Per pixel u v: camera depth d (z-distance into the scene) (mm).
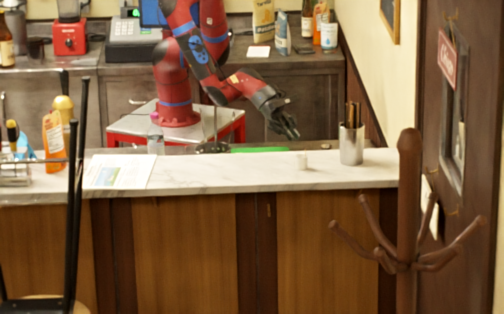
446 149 3457
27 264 4290
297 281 4351
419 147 2454
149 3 4971
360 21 5252
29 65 5850
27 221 4232
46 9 6313
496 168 2744
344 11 5875
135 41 5847
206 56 4598
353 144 4058
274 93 4625
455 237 3299
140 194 3966
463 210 3178
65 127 4285
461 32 3122
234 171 4072
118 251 4291
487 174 2805
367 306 4396
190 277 4330
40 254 4278
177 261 4306
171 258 4301
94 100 5866
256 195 4254
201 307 4374
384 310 4411
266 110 4613
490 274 2838
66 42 5942
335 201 4246
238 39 6172
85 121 3762
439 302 3579
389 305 4404
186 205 4232
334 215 4264
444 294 3494
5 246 4263
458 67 3363
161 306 4367
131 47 5814
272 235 4290
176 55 4914
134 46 5813
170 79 5027
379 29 4660
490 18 2790
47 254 4279
